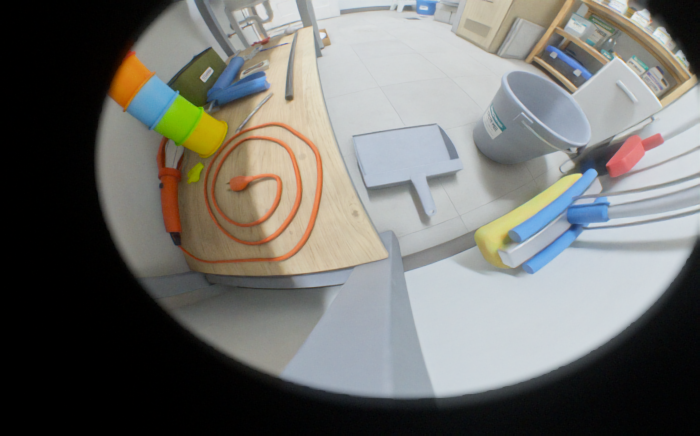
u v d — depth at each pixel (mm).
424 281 201
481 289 130
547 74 826
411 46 762
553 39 611
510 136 335
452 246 334
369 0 1127
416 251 367
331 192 183
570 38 426
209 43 223
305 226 163
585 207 117
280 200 173
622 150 158
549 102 373
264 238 148
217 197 159
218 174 174
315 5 891
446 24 1096
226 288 135
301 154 200
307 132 213
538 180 467
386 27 933
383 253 158
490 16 557
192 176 148
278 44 365
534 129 262
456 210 418
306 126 217
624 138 353
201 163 170
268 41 380
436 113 543
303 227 162
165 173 101
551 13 371
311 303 151
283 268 134
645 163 122
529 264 113
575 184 154
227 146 195
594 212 100
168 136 89
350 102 543
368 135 490
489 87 637
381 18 1099
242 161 188
